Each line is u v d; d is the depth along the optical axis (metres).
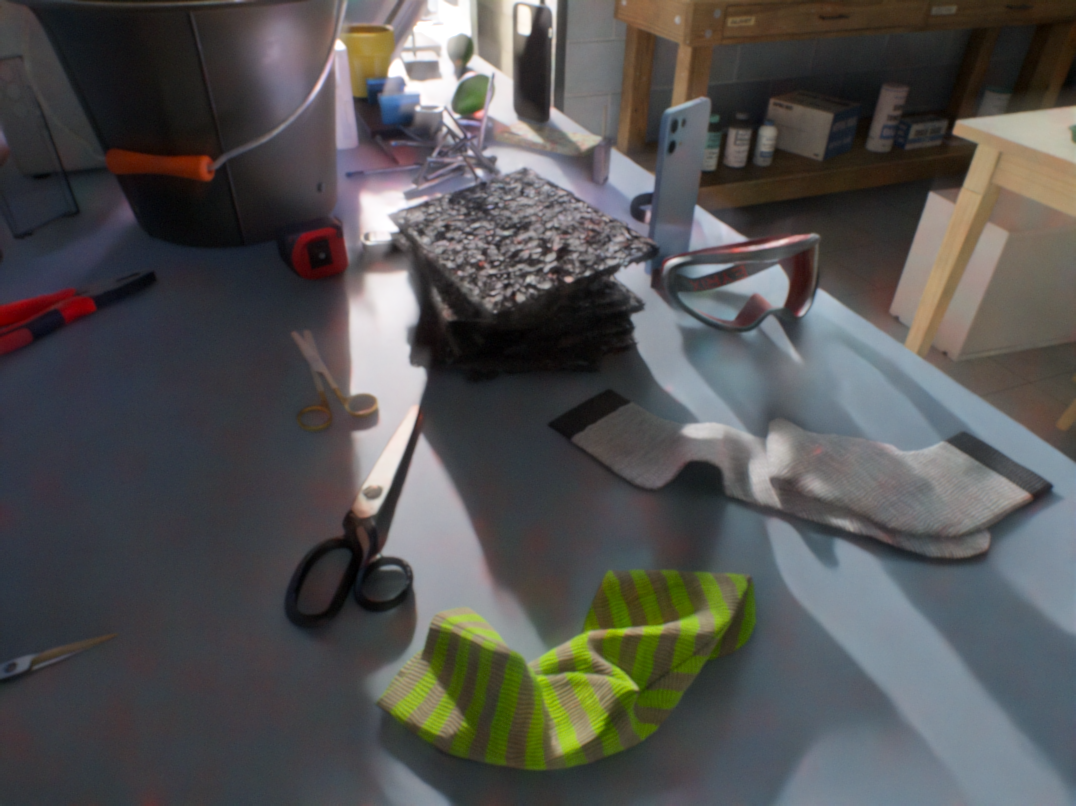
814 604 0.422
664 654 0.374
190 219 0.753
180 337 0.638
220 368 0.601
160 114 0.677
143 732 0.353
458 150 0.963
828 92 3.478
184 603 0.414
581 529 0.465
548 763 0.333
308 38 0.708
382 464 0.501
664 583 0.413
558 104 3.006
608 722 0.342
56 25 0.644
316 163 0.788
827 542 0.461
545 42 1.094
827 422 0.560
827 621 0.413
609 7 2.870
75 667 0.380
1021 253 2.045
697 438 0.508
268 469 0.504
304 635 0.398
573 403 0.572
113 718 0.358
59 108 0.887
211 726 0.356
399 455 0.510
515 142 1.078
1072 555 0.456
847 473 0.500
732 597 0.400
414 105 1.093
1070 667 0.392
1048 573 0.444
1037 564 0.450
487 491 0.491
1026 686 0.383
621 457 0.518
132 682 0.374
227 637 0.396
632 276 0.748
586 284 0.568
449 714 0.354
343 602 0.409
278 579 0.429
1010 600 0.427
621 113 3.053
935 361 2.222
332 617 0.401
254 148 0.722
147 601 0.414
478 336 0.577
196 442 0.526
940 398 0.588
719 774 0.343
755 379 0.604
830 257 2.792
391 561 0.433
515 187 0.711
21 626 0.399
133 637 0.395
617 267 0.575
